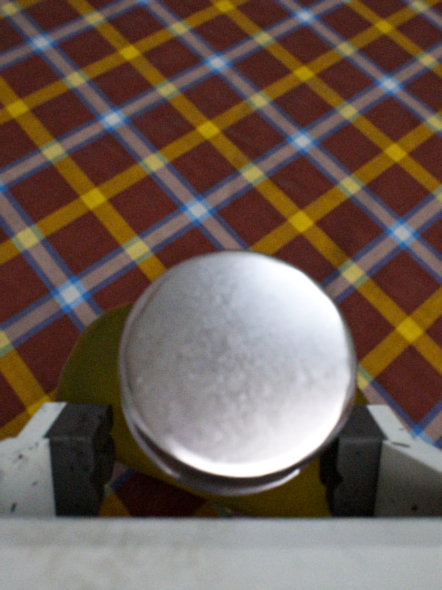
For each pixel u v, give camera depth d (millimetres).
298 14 386
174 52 358
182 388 70
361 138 337
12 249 281
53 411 96
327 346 75
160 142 322
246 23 377
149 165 313
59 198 298
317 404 71
